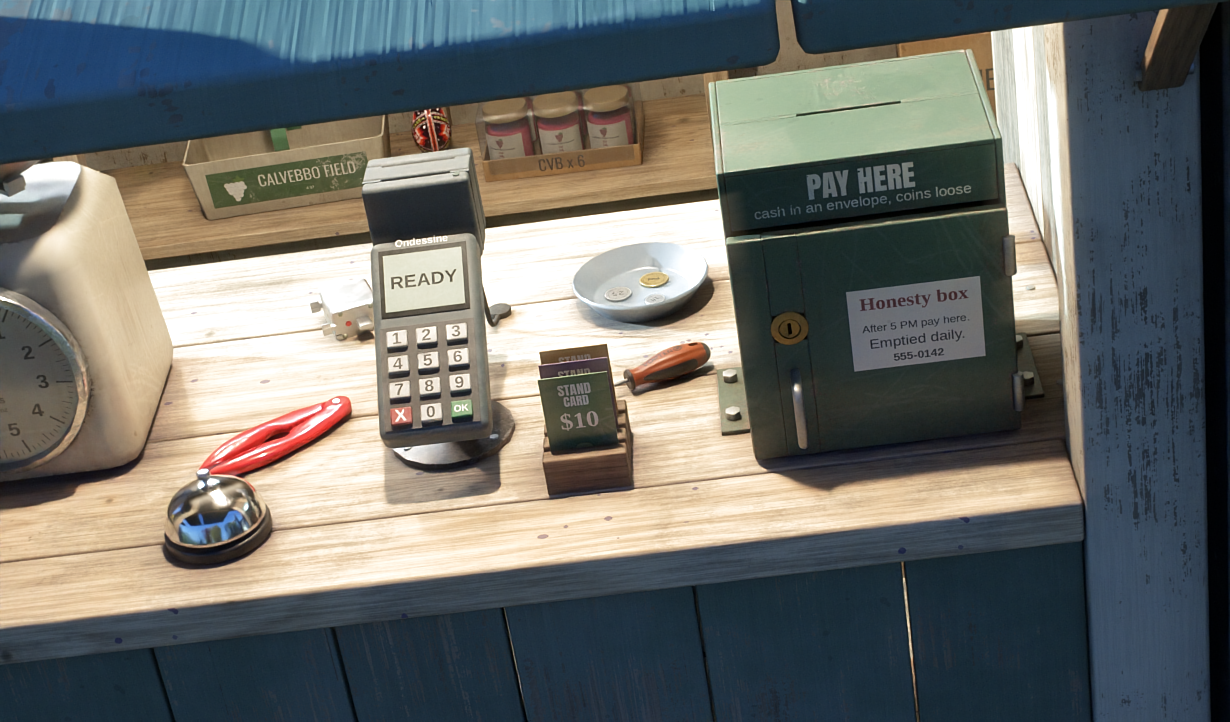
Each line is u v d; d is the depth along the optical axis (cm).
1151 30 153.1
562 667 181.4
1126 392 167.2
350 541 181.0
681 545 174.3
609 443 182.4
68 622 177.5
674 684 182.3
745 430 186.5
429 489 185.9
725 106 181.1
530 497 182.9
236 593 177.0
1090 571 175.3
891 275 173.8
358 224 342.5
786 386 178.7
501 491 184.2
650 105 363.3
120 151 374.2
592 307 204.9
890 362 177.5
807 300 174.8
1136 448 169.6
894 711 183.7
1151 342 165.1
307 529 183.3
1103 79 154.8
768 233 173.0
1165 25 142.9
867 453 181.6
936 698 182.9
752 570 175.1
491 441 189.8
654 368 193.7
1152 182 158.7
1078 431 170.7
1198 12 141.2
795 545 173.9
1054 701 183.1
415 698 182.9
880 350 177.0
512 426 191.4
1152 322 164.3
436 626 179.3
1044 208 204.9
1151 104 155.8
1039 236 208.2
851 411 179.8
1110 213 159.9
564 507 180.9
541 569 175.0
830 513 175.2
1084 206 159.6
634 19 31.8
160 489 191.7
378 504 185.1
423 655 180.7
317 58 32.1
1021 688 182.4
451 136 363.6
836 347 176.9
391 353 184.8
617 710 183.6
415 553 178.3
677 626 179.4
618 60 32.1
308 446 194.3
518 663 181.2
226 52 32.5
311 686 182.2
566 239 220.7
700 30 31.8
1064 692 182.6
